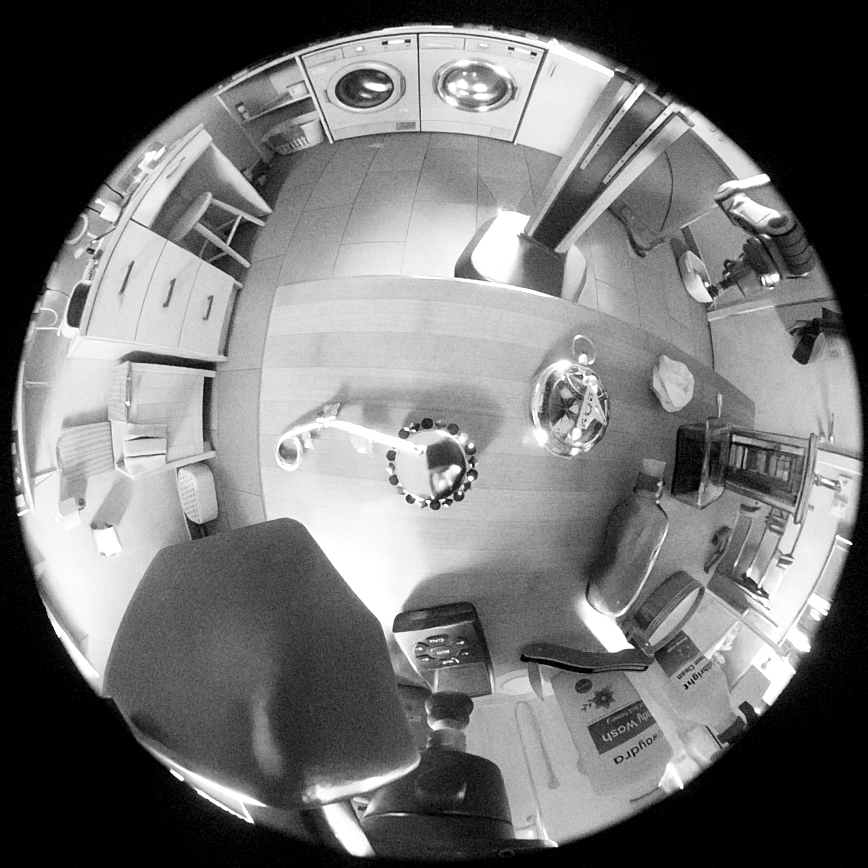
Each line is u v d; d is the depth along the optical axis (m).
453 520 0.125
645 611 0.138
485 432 0.119
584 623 0.144
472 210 0.773
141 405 0.430
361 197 0.741
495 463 0.121
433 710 0.064
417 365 0.113
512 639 0.142
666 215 0.422
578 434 0.098
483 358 0.113
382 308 0.108
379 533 0.125
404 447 0.103
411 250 0.807
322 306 0.107
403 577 0.130
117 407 0.337
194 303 0.524
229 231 0.708
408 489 0.110
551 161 0.680
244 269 0.773
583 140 0.141
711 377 0.116
